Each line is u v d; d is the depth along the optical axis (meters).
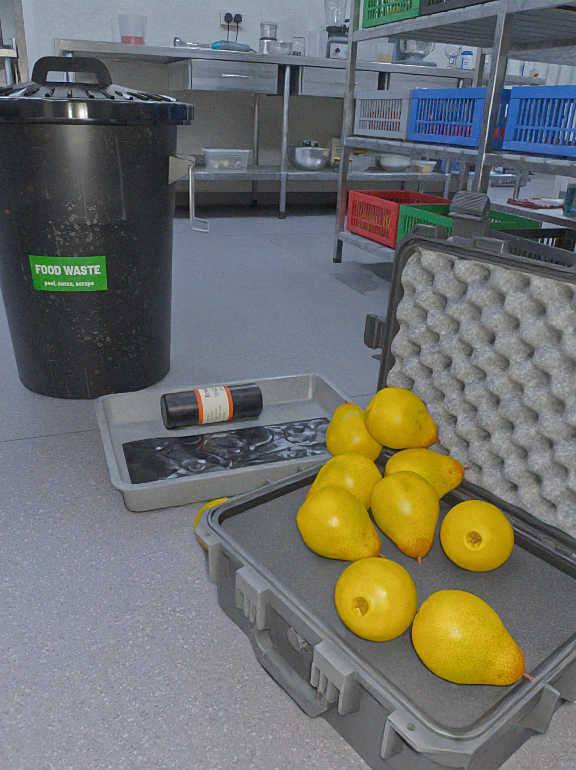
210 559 0.721
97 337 1.294
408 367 0.856
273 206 4.284
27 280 1.239
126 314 1.304
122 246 1.237
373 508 0.731
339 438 0.844
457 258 0.764
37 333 1.291
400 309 0.846
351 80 2.409
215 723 0.648
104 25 3.562
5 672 0.694
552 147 1.529
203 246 2.929
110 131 1.129
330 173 3.779
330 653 0.576
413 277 0.822
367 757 0.605
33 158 1.117
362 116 2.405
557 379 0.690
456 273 0.762
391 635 0.572
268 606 0.664
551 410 0.717
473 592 0.673
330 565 0.705
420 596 0.664
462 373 0.789
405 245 0.824
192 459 1.130
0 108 1.051
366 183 4.545
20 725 0.635
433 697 0.547
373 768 0.601
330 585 0.675
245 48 3.476
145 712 0.656
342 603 0.578
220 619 0.784
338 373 1.550
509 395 0.755
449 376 0.815
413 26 1.971
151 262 1.307
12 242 1.213
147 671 0.706
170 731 0.637
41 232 1.183
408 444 0.799
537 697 0.548
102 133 1.123
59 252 1.200
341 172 2.551
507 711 0.522
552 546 0.729
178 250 2.825
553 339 0.704
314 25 3.973
